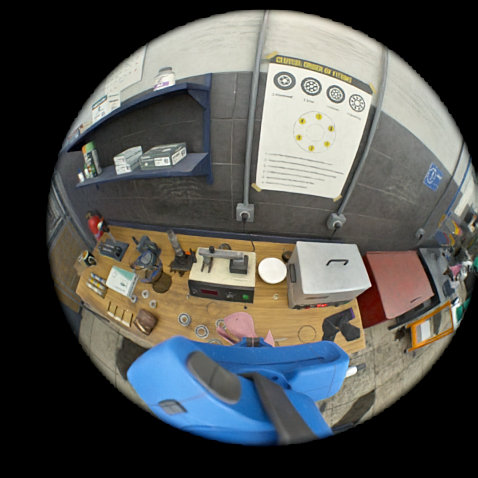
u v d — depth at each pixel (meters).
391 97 0.301
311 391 0.072
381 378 0.705
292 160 0.587
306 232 0.897
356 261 0.601
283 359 0.115
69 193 0.525
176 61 0.239
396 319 1.145
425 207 0.696
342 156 0.554
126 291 0.509
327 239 0.944
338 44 0.187
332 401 0.647
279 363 0.109
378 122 0.408
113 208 0.736
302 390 0.073
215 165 0.602
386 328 1.217
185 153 0.495
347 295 0.549
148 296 0.570
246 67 0.315
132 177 0.405
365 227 0.862
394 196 0.672
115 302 0.473
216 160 0.586
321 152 0.552
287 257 0.864
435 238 0.961
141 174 0.403
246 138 0.523
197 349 0.055
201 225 0.861
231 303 0.641
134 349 0.786
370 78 0.272
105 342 0.628
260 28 0.163
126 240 0.772
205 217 0.816
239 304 0.643
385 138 0.452
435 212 0.715
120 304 0.479
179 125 0.455
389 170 0.564
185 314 0.549
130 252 0.718
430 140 0.361
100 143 0.386
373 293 0.750
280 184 0.672
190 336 0.493
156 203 0.734
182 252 0.703
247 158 0.562
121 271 0.573
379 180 0.615
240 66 0.310
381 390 0.558
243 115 0.455
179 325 0.516
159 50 0.157
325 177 0.635
